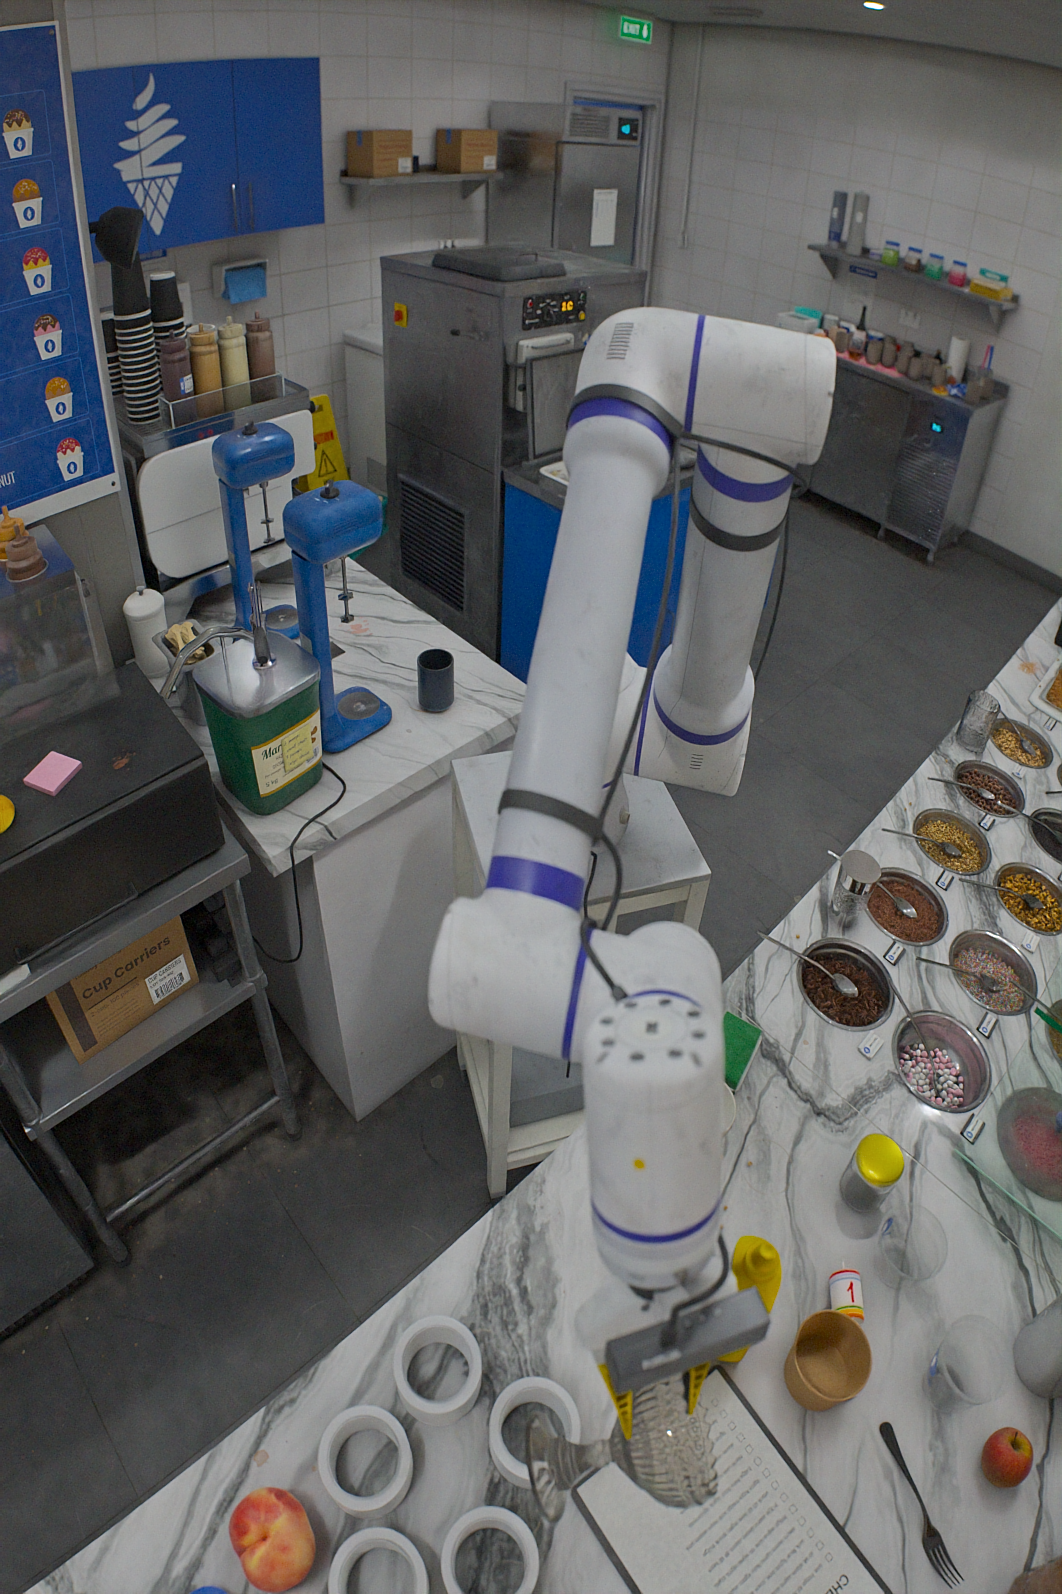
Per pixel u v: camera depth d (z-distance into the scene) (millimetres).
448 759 1678
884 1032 1231
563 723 710
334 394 4636
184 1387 1561
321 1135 2038
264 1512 682
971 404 4120
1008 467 4566
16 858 1173
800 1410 841
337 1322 1705
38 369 1424
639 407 774
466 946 665
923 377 4451
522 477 2785
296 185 3557
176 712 1726
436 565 3394
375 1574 707
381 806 1594
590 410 783
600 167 4341
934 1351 882
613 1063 526
